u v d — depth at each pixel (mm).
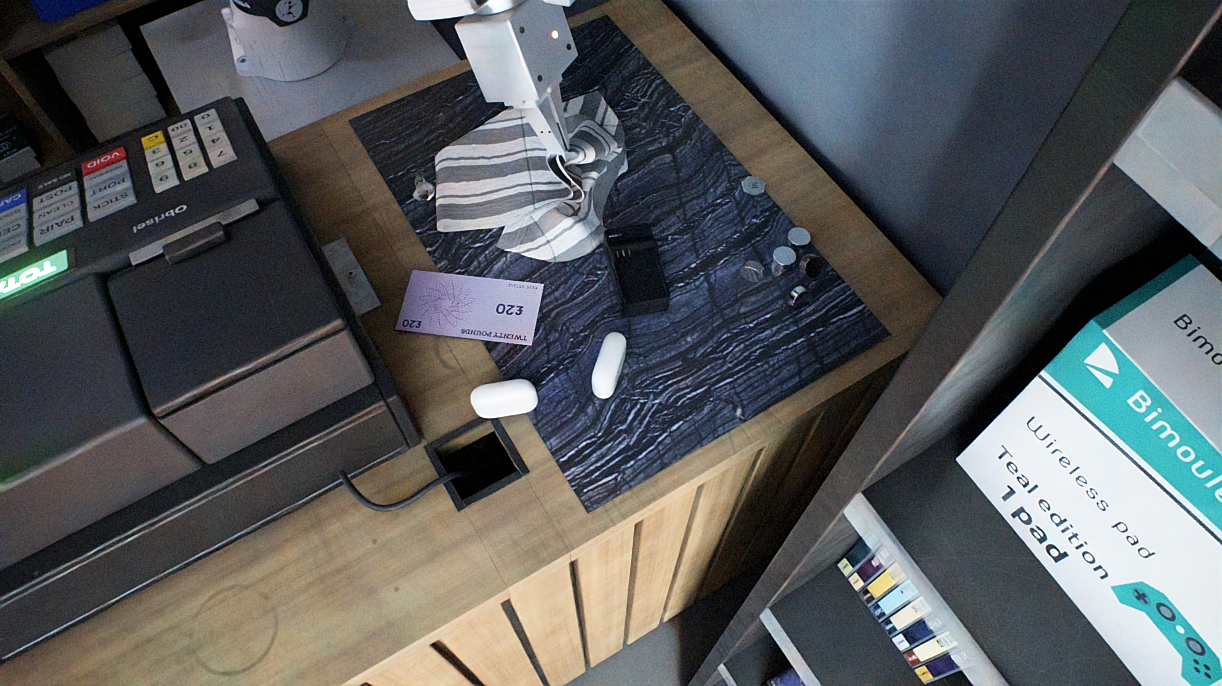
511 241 891
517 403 766
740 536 1222
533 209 896
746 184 931
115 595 692
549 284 867
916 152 827
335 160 949
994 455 464
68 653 686
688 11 1079
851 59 846
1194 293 363
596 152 892
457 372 819
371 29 1245
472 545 736
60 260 645
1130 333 353
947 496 489
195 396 582
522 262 880
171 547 682
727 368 821
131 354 593
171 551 687
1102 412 375
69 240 668
